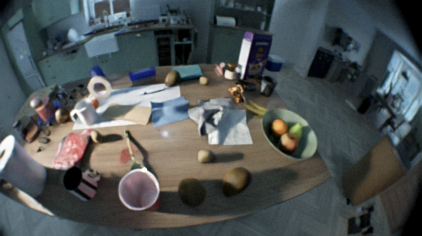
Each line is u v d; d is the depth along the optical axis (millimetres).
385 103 1712
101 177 395
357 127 2009
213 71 895
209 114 581
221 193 402
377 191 682
